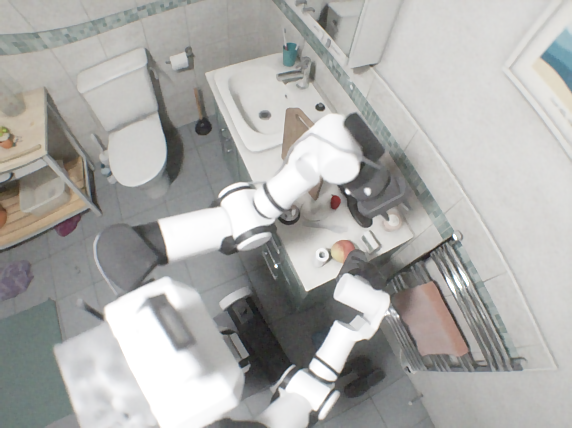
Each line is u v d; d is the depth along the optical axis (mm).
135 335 462
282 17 1466
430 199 1031
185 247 598
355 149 542
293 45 1375
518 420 914
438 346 1096
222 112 1306
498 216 786
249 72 1424
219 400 455
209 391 457
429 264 1174
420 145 973
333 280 1183
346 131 550
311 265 1100
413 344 1347
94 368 414
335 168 527
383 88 1021
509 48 550
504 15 522
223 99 1311
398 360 1808
